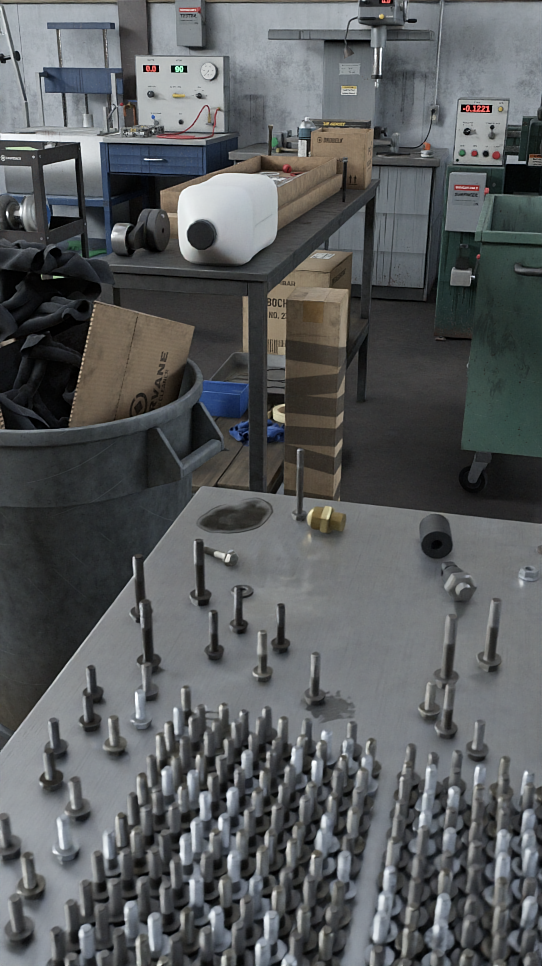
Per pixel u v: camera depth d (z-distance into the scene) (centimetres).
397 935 55.9
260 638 78.2
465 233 468.8
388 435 368.0
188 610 89.8
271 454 255.2
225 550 100.7
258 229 214.6
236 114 619.7
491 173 454.3
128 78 624.0
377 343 486.0
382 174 539.6
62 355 163.1
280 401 290.6
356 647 84.4
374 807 66.4
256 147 582.2
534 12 554.4
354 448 355.5
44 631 173.0
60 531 163.0
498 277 280.6
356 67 565.3
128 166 571.1
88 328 166.7
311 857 57.9
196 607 90.3
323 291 224.8
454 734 73.3
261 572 96.5
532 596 92.6
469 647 84.5
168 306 554.2
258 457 227.6
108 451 158.6
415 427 376.2
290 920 56.8
